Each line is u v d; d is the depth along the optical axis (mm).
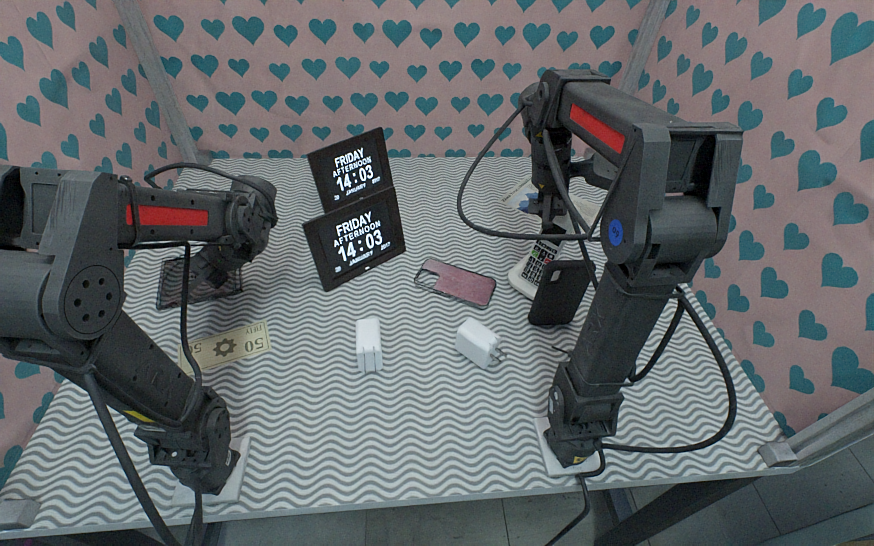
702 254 362
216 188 994
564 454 572
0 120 557
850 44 537
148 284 786
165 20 848
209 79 937
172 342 704
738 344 727
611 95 439
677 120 366
